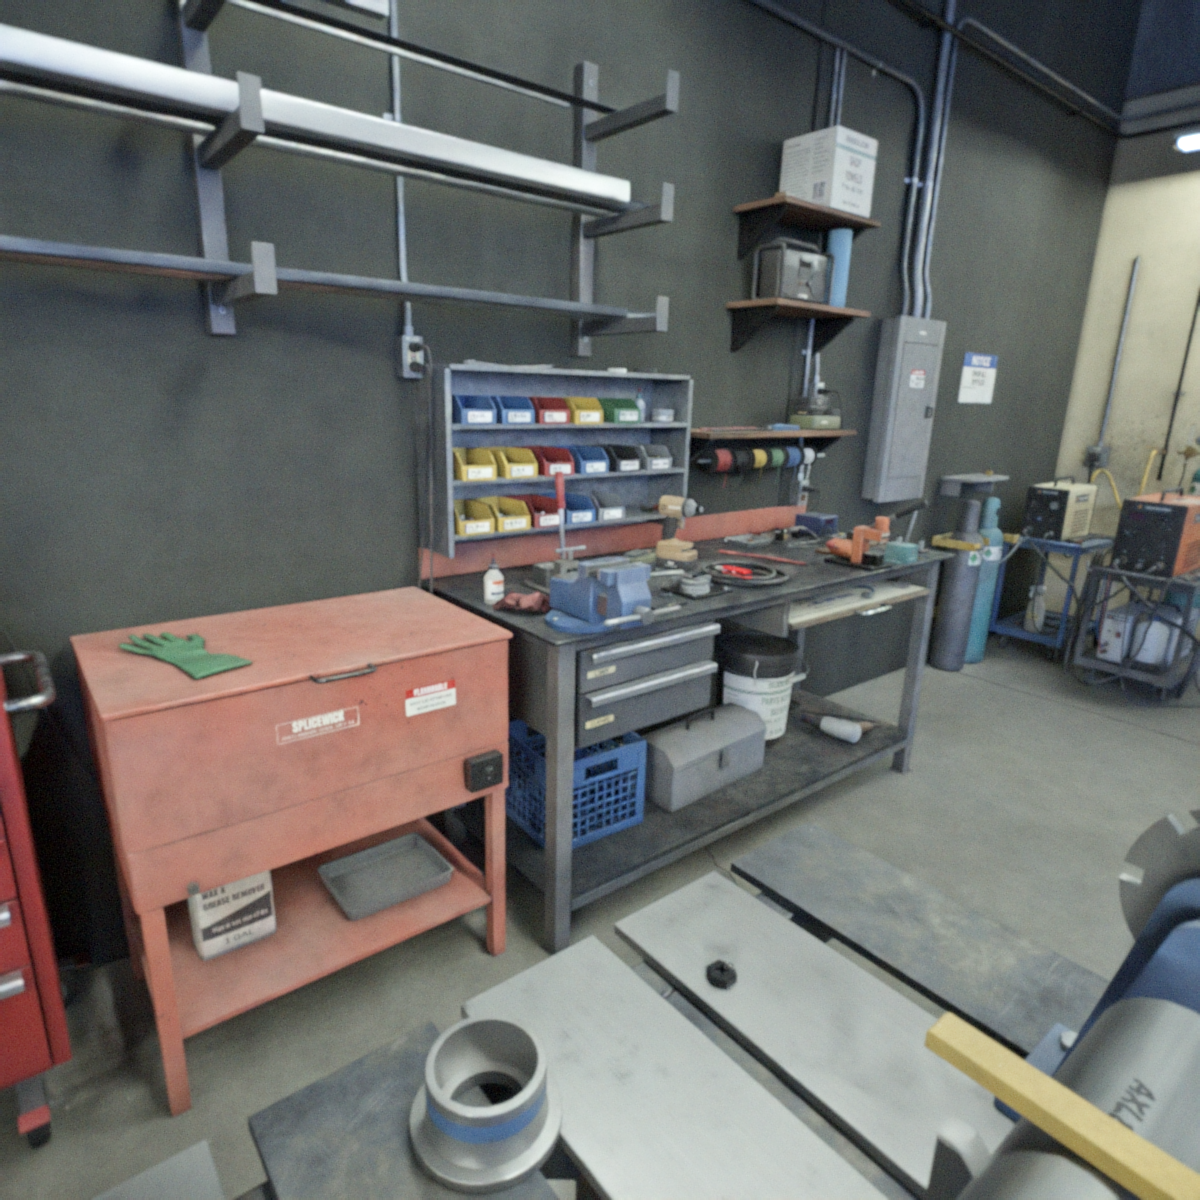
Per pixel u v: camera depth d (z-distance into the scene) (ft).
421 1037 2.111
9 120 4.840
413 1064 2.027
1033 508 14.504
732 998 2.277
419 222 6.606
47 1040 4.945
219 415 5.967
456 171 5.918
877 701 12.398
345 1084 1.963
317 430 6.459
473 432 7.370
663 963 2.410
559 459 7.607
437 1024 5.879
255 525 6.318
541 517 7.340
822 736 9.767
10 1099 5.175
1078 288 14.943
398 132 5.282
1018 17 11.584
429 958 6.556
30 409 5.229
